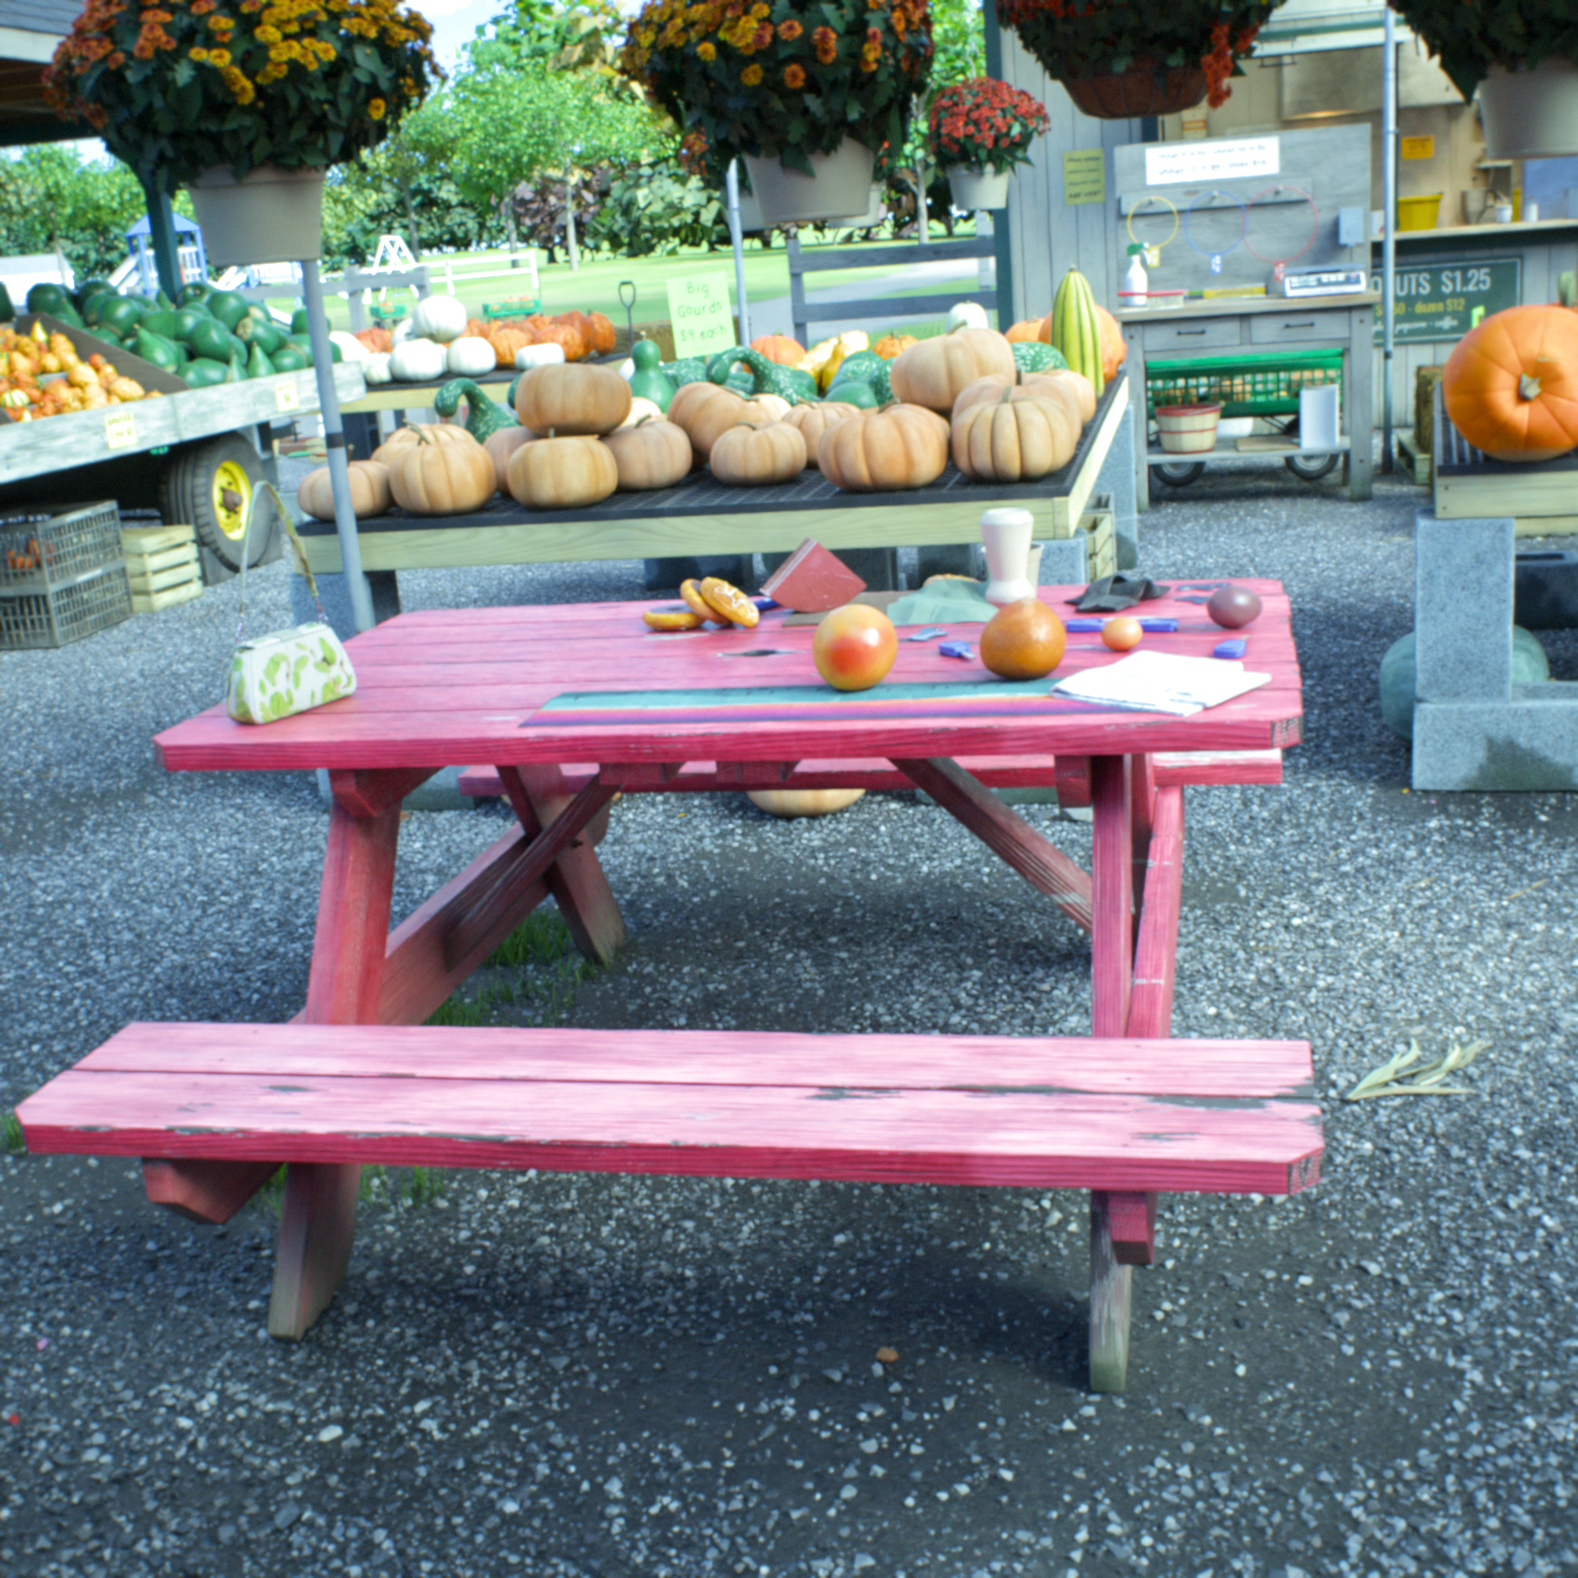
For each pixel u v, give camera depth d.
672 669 2.648
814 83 3.733
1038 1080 2.061
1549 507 3.914
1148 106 3.703
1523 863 3.680
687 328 6.277
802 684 2.493
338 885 2.512
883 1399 2.164
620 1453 2.107
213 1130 2.114
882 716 2.291
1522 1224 2.414
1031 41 3.768
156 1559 1.984
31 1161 2.943
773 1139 1.978
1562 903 3.454
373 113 3.914
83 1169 2.901
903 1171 1.939
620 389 4.513
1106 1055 2.108
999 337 4.796
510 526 4.395
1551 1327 2.193
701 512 4.290
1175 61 3.607
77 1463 2.171
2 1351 2.416
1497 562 3.978
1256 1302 2.292
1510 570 3.975
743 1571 1.904
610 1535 1.974
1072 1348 2.231
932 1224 2.534
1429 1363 2.146
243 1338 2.400
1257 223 8.360
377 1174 2.747
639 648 2.804
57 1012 3.543
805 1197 2.630
